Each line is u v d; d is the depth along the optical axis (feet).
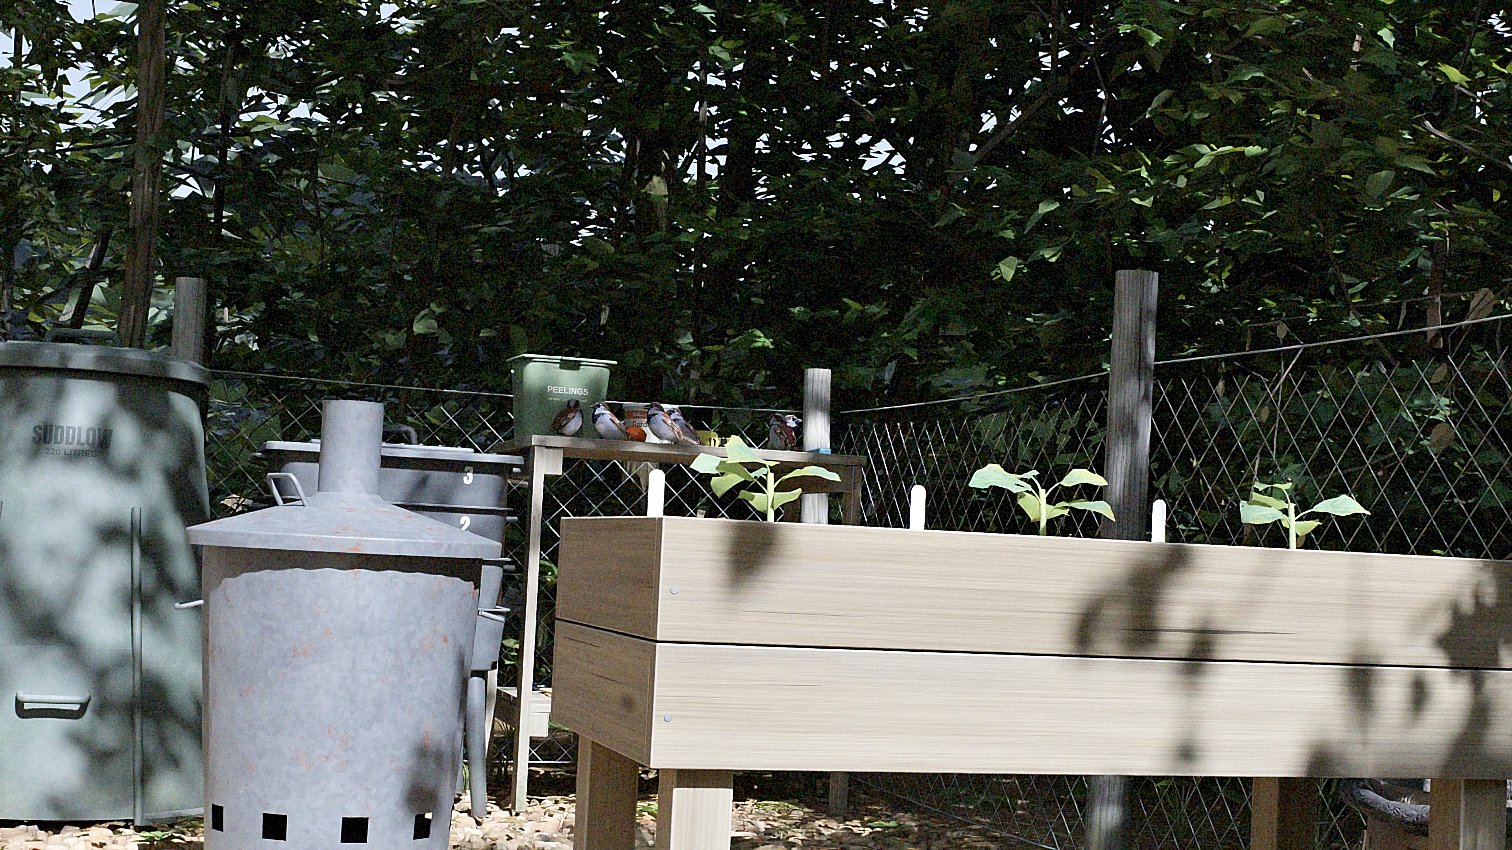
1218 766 5.613
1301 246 13.027
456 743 9.591
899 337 18.145
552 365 15.096
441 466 13.580
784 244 18.937
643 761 5.209
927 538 5.391
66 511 12.548
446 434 18.019
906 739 5.345
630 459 15.591
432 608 9.282
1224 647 5.637
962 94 20.558
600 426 14.755
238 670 9.149
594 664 5.828
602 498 40.676
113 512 12.676
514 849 12.519
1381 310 14.706
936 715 5.373
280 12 18.057
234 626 9.181
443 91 18.879
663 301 20.538
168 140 16.503
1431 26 14.372
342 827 10.190
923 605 5.378
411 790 9.248
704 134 19.986
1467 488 13.552
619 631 5.571
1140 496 11.748
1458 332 14.763
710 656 5.199
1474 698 5.871
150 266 17.436
